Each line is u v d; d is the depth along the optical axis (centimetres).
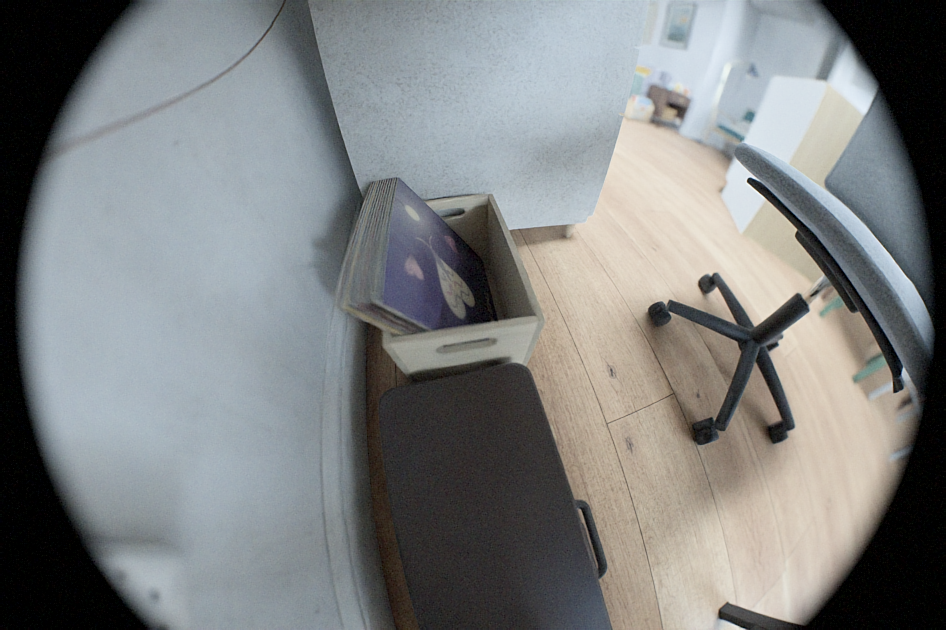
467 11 22.5
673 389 43.1
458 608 16.9
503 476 27.9
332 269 43.8
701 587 16.8
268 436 18.7
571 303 57.7
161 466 6.4
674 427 38.3
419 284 33.0
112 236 5.2
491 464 28.9
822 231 11.9
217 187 15.3
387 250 29.8
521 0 21.3
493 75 32.4
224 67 11.4
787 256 68.5
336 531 21.5
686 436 36.7
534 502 25.6
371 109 33.3
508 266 43.3
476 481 27.6
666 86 193.3
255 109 18.8
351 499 27.5
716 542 21.8
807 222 14.4
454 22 23.9
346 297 25.4
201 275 13.9
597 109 39.0
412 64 28.6
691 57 152.5
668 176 113.6
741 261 69.1
